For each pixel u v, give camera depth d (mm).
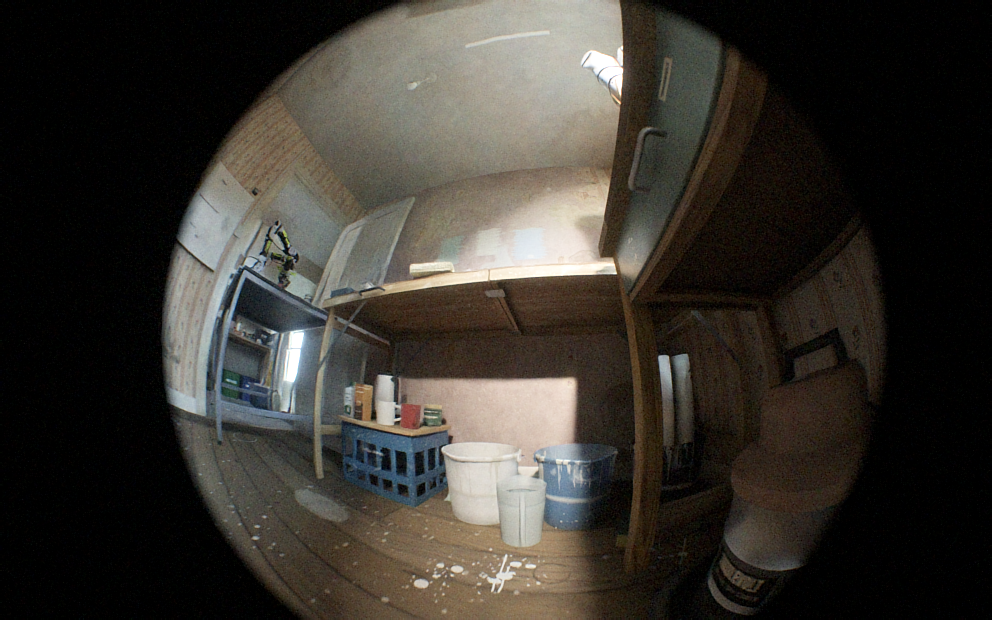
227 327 341
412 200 1467
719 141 86
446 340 1225
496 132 1266
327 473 605
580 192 1461
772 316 357
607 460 556
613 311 923
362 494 552
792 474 68
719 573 83
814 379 86
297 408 1072
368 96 635
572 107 1020
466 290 755
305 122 509
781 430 116
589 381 1063
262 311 854
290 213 1414
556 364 1109
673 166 169
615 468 903
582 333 1101
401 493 667
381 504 527
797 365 274
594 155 1453
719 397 650
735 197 153
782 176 81
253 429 579
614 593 195
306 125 548
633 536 285
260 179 443
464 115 1075
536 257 1315
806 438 75
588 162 1535
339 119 709
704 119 82
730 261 274
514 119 1152
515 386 1102
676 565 218
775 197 116
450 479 593
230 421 420
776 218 145
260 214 600
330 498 424
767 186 110
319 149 886
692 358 875
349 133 900
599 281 695
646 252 306
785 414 117
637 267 353
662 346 1060
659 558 266
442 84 758
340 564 165
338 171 1236
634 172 221
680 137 131
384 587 162
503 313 860
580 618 142
